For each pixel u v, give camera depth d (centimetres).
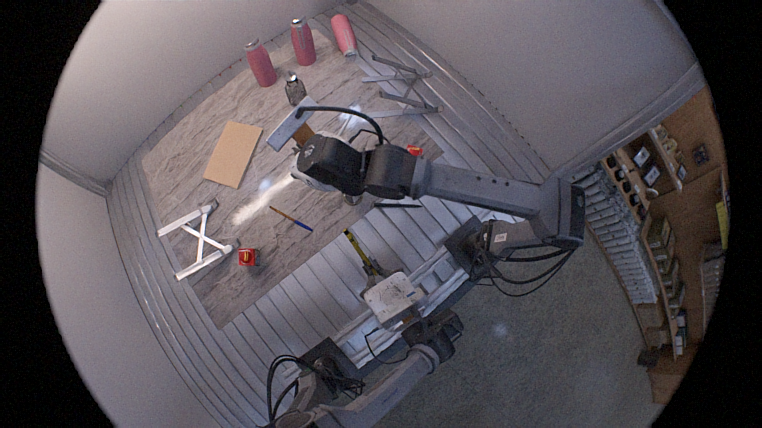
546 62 59.6
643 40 28.1
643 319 147.5
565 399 139.7
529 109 77.5
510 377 145.3
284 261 74.5
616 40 35.6
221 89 86.7
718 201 54.8
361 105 87.0
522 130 86.6
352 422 28.1
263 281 72.7
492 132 87.9
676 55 20.6
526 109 78.6
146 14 41.0
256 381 65.3
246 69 89.1
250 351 67.5
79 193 53.5
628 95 42.4
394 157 34.5
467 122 88.1
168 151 80.0
